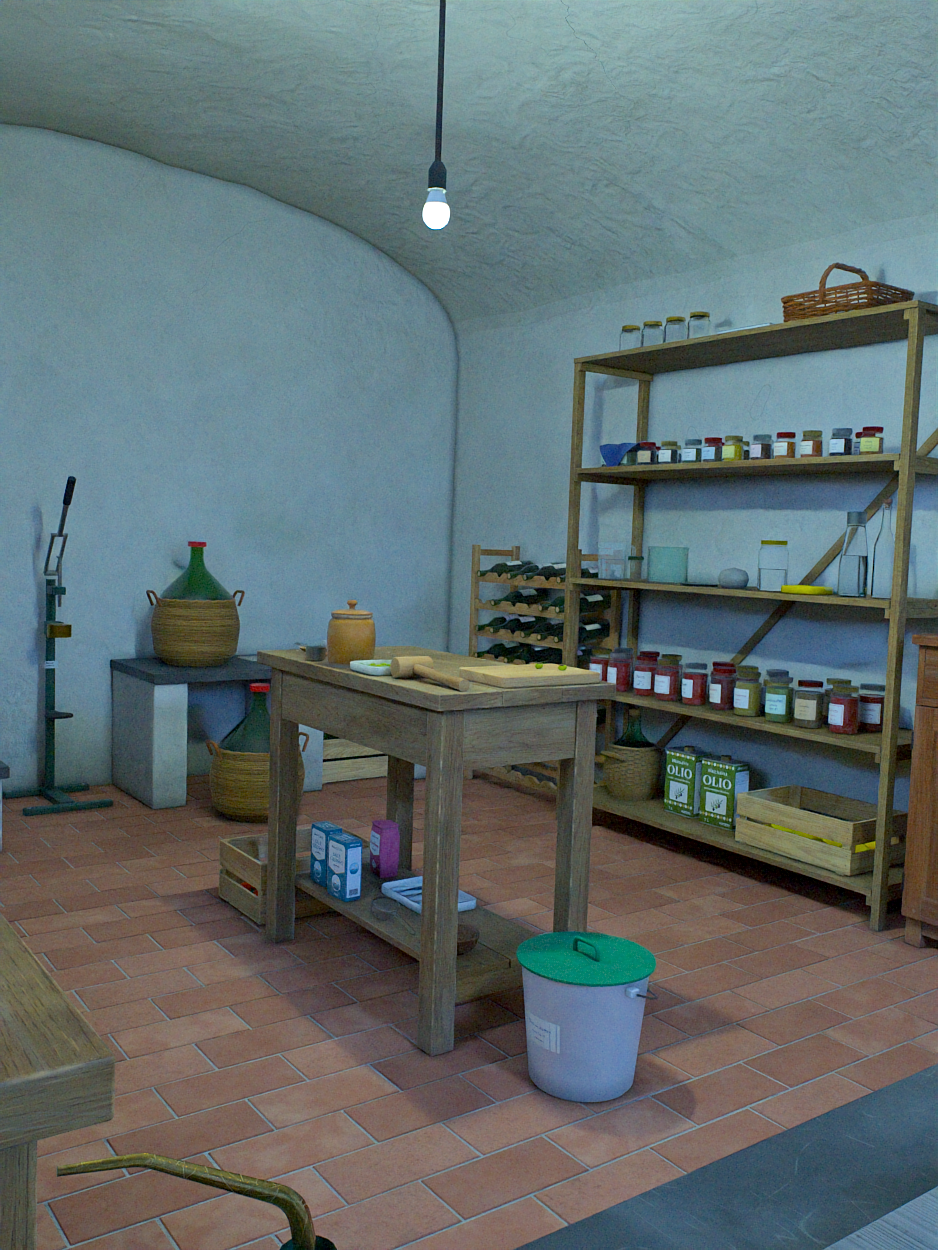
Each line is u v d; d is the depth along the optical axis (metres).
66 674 4.692
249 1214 1.827
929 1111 0.747
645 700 4.084
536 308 5.120
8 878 3.508
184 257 4.839
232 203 4.944
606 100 3.666
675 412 4.468
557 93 3.660
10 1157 0.560
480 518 5.568
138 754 4.541
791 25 3.095
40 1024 0.587
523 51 3.464
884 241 3.670
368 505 5.480
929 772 3.110
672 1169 2.001
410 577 5.659
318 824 3.031
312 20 3.392
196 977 2.788
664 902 3.500
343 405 5.351
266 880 3.155
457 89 3.756
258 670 4.608
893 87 3.212
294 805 3.030
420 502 5.658
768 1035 2.567
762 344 3.816
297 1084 2.267
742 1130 2.145
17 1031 0.578
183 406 4.891
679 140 3.772
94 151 4.581
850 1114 0.740
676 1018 2.642
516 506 5.328
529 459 5.239
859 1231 0.580
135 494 4.799
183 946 2.995
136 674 4.515
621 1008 2.206
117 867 3.660
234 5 3.316
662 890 3.621
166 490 4.877
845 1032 2.598
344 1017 2.584
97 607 4.745
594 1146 2.070
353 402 5.382
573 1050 2.209
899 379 3.648
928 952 3.141
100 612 4.754
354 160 4.465
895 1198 0.645
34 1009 0.604
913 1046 2.537
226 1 3.296
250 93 4.003
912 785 3.153
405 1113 2.163
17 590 4.549
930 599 3.505
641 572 4.641
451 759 2.364
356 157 4.430
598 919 3.319
